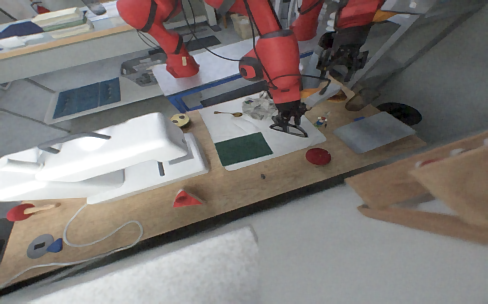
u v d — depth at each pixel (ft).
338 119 1.870
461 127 3.020
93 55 3.389
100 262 1.676
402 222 0.447
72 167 0.856
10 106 6.567
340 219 0.662
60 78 7.430
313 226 0.683
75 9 2.696
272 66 1.096
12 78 3.329
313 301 0.293
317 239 0.545
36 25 3.430
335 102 1.999
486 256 0.270
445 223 0.338
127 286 0.666
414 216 0.404
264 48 1.031
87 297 0.659
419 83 3.275
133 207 1.531
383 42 3.216
